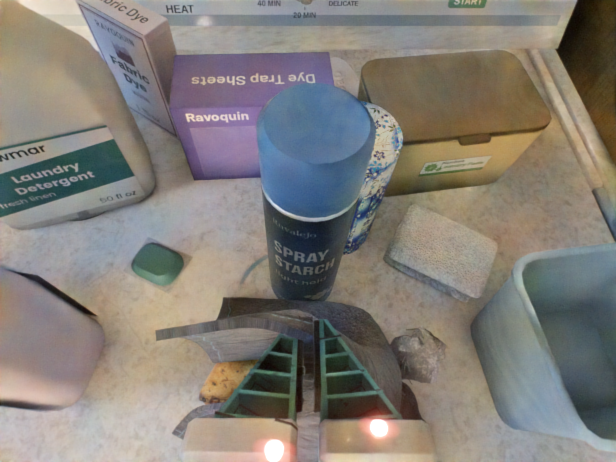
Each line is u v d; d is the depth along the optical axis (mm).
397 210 446
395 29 555
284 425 106
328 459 99
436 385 362
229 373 309
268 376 129
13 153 321
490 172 438
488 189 465
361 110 209
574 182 475
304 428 231
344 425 106
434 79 401
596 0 694
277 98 210
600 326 389
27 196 365
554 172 481
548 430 283
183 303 387
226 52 554
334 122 204
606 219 456
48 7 507
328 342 144
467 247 393
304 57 395
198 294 392
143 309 382
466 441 342
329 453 99
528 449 341
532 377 284
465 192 462
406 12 541
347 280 405
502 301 311
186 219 430
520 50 583
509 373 316
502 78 406
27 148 321
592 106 710
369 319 347
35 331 263
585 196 466
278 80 378
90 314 357
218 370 313
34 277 278
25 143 317
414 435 103
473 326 375
